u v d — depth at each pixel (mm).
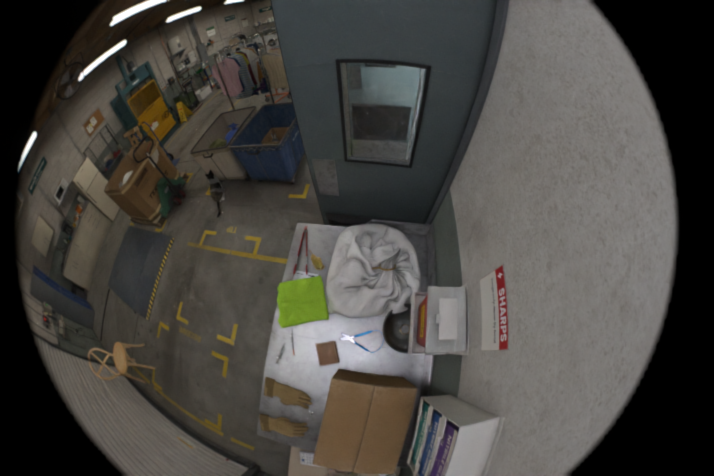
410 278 894
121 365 909
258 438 1098
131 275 1910
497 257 432
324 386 764
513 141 359
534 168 294
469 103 547
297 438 613
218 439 1015
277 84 2660
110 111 2026
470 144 608
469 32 339
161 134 3542
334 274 942
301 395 730
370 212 1225
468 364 449
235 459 859
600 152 114
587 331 116
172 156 3155
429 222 1090
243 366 1488
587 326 120
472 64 426
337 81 589
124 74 1783
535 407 147
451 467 175
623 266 74
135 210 2042
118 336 1436
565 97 159
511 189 385
